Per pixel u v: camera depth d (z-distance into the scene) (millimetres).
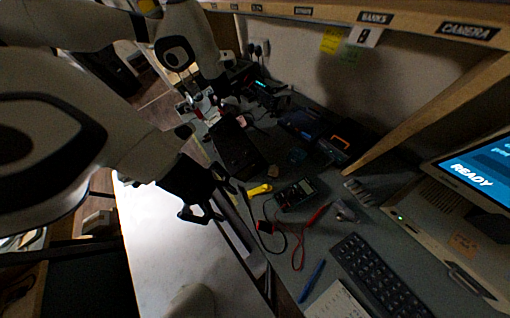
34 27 226
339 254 354
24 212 83
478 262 248
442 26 134
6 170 72
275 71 763
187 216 212
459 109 302
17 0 201
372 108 466
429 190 328
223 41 786
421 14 141
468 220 279
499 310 233
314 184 465
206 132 728
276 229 427
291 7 251
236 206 495
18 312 520
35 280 574
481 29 116
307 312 315
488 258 246
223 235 504
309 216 422
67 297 623
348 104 531
